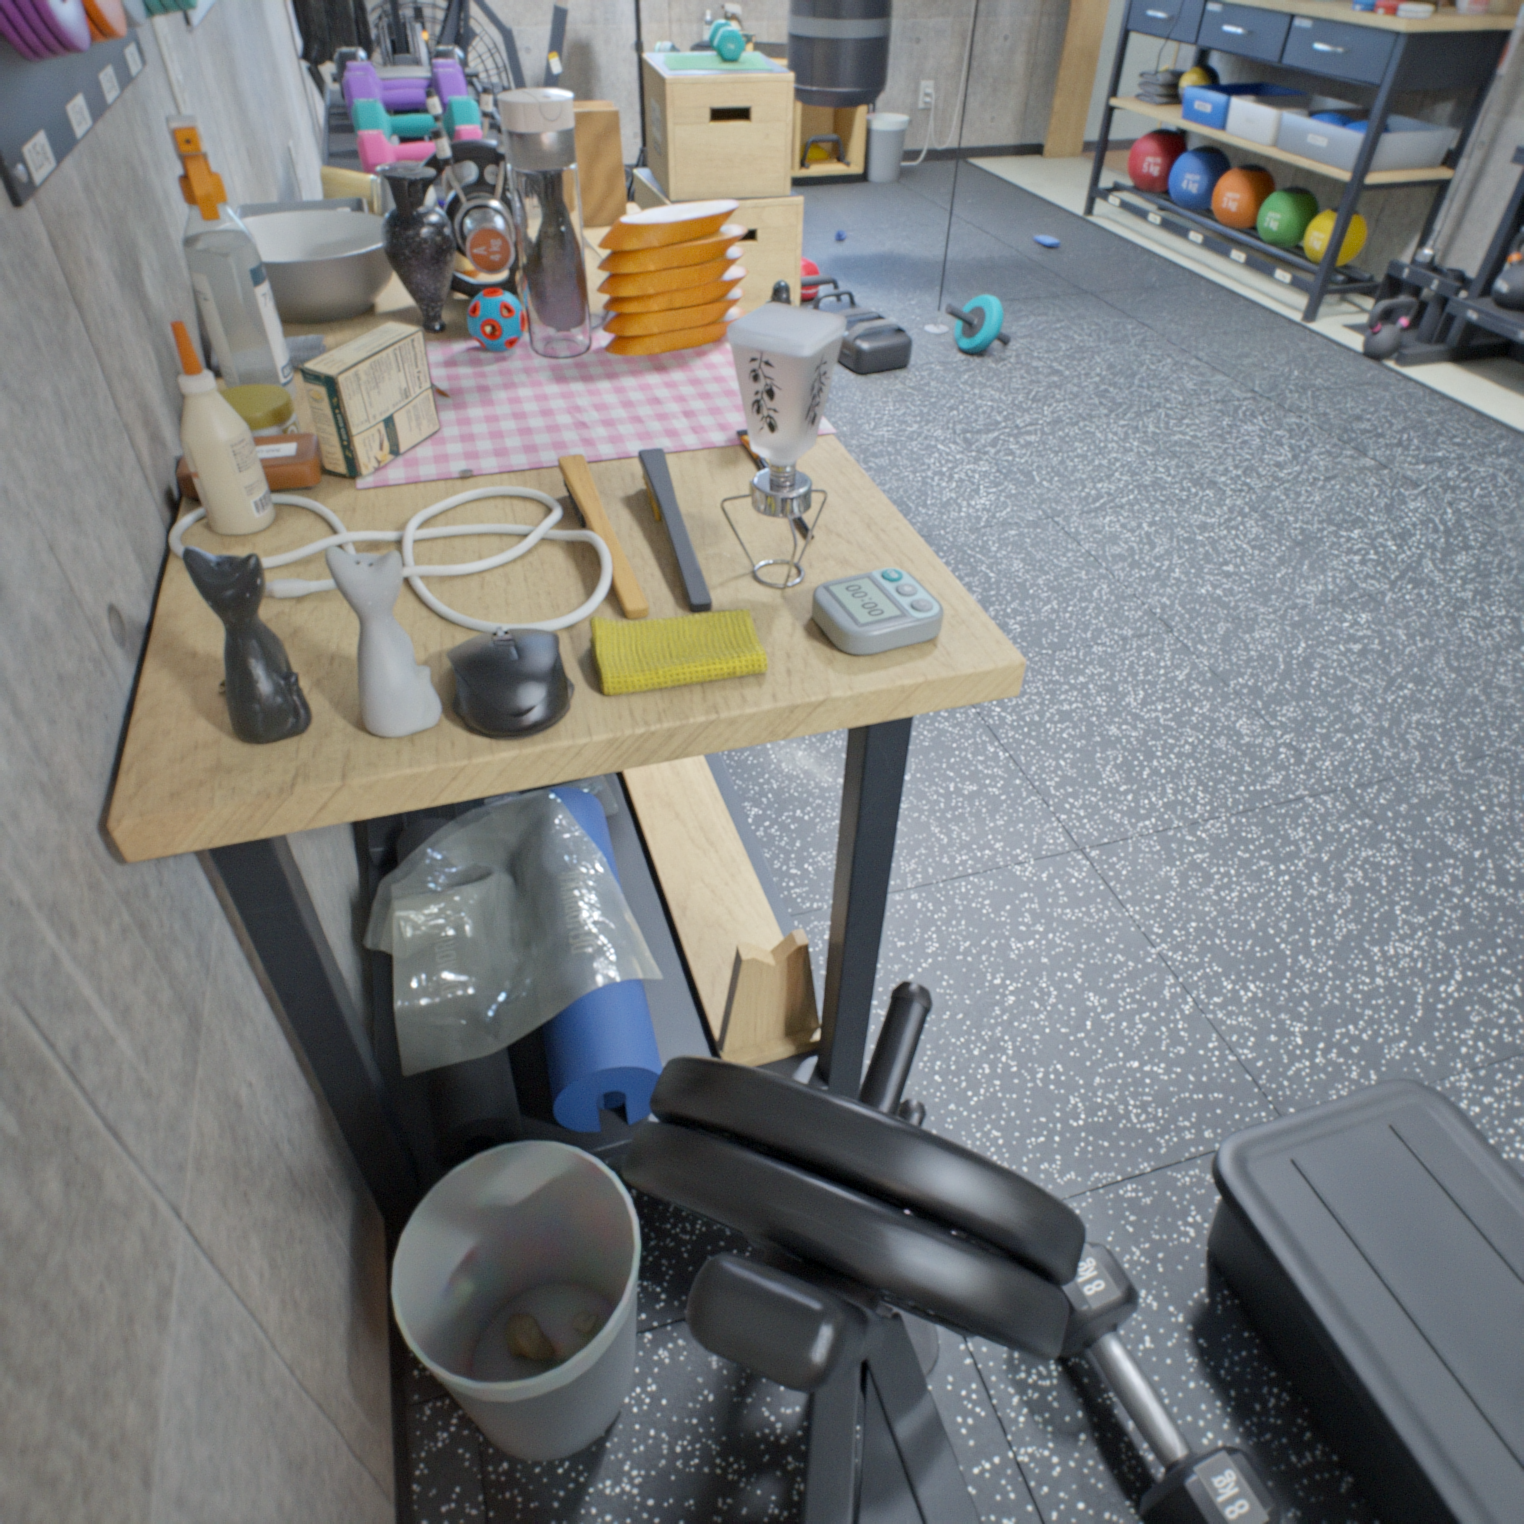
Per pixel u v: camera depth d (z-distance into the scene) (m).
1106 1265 1.052
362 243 1.194
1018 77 5.309
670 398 0.975
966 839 1.667
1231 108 3.741
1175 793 1.757
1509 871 1.631
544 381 1.003
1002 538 2.412
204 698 0.624
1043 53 5.272
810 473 0.864
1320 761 1.825
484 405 0.957
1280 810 1.729
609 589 0.723
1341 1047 1.383
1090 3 5.116
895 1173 0.494
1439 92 3.414
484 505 0.814
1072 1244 0.536
